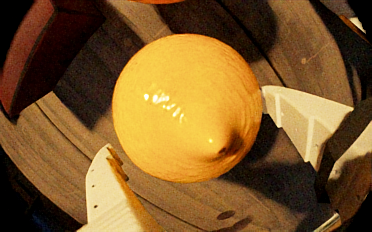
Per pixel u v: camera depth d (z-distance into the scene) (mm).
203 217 170
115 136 125
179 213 166
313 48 97
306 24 90
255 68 105
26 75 54
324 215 207
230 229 185
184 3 88
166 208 162
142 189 149
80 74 104
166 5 88
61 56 79
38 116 117
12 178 1179
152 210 164
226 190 151
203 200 156
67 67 100
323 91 111
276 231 204
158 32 96
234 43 99
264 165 139
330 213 210
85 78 106
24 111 114
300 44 97
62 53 77
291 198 165
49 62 70
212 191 150
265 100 67
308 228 222
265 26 93
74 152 132
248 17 91
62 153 134
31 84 66
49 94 109
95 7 83
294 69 105
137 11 89
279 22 91
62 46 70
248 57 102
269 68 105
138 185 147
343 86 108
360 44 90
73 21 59
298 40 96
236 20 98
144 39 97
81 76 105
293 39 96
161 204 159
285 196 162
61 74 101
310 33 93
